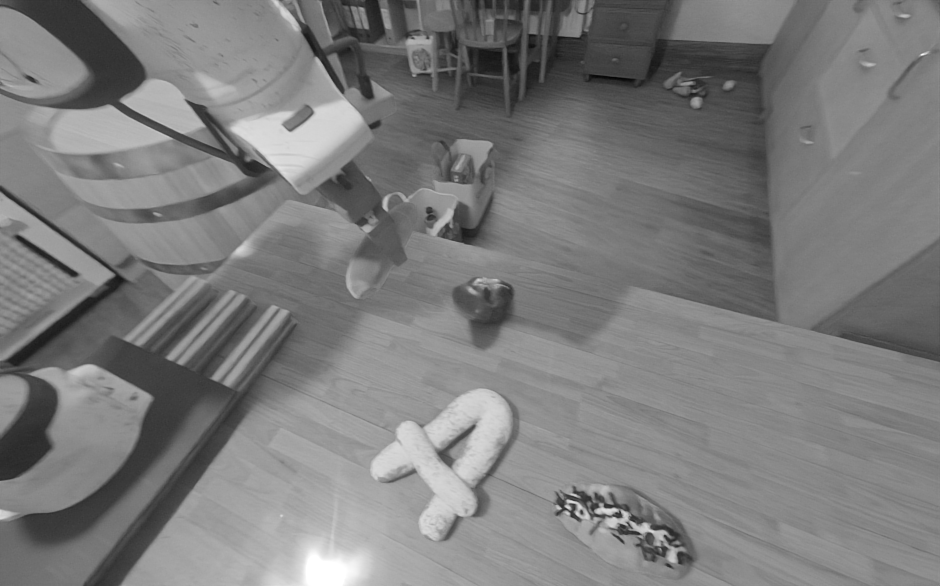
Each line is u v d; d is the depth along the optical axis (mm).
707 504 474
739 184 1957
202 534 497
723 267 1644
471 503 460
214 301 739
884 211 1035
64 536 470
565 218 1905
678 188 1976
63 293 1618
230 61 209
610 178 2068
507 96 2430
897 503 464
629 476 498
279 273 771
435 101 2752
